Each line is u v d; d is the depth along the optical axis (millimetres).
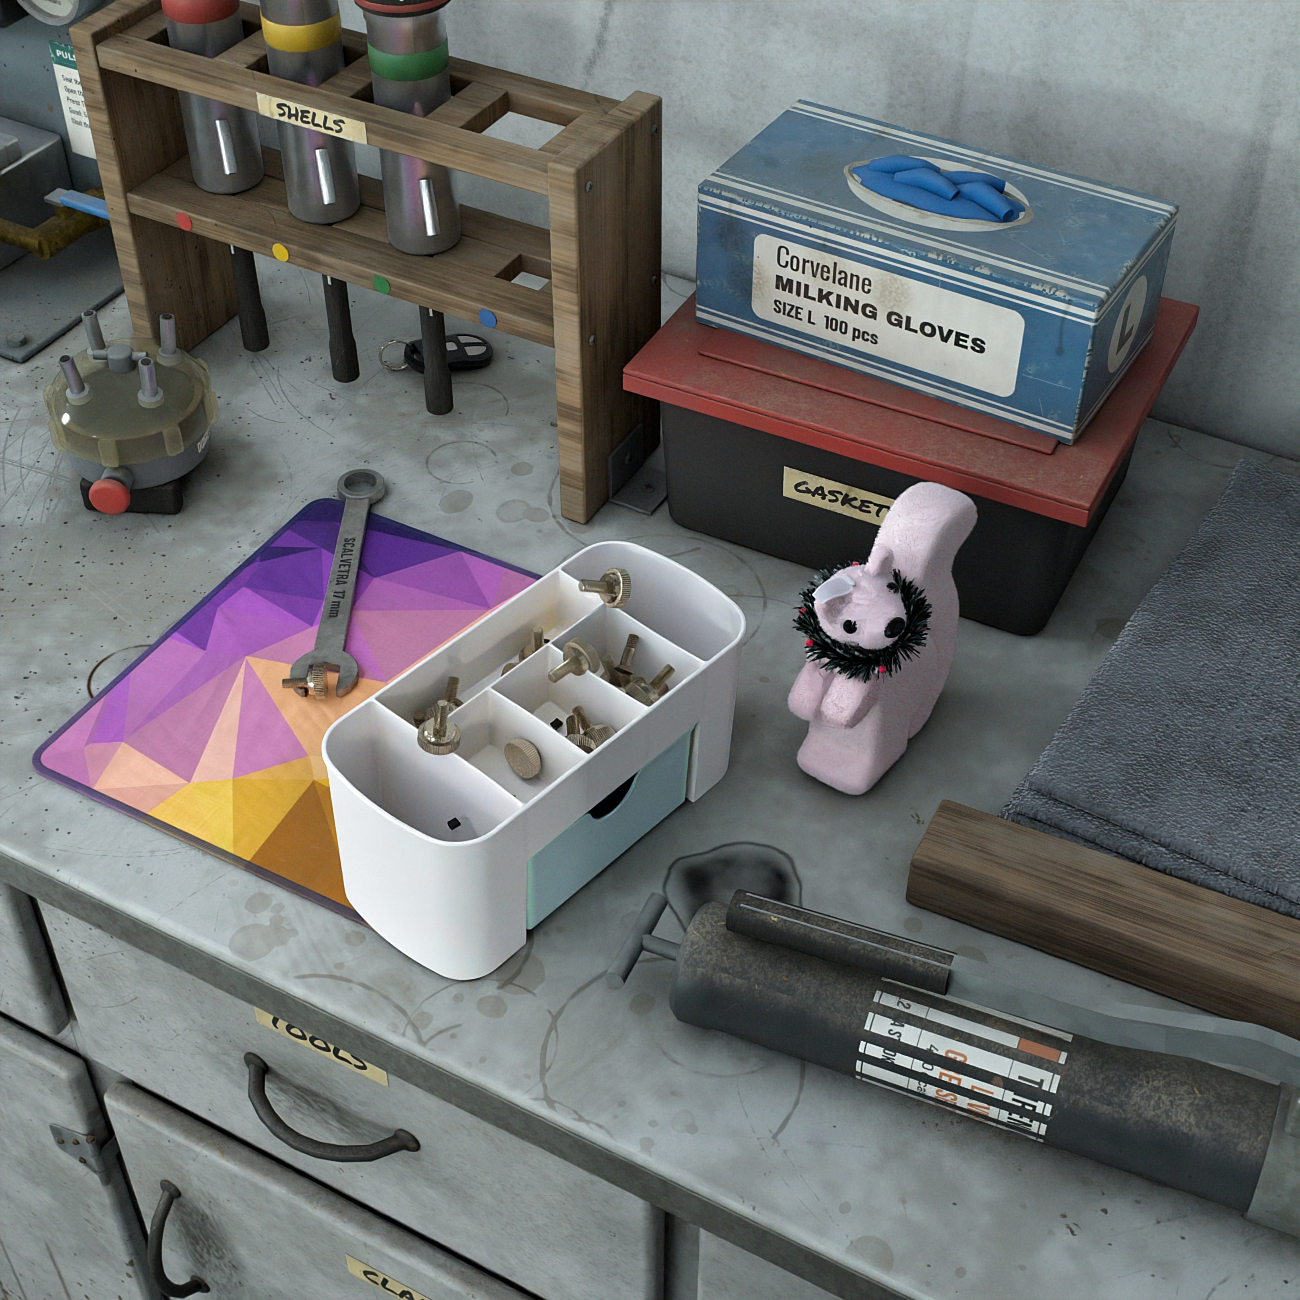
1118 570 1138
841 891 957
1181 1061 817
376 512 1178
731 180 1059
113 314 1340
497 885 877
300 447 1227
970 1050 824
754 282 1076
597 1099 867
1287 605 1085
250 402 1263
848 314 1054
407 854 864
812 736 1004
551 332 1087
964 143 1207
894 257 1016
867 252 1023
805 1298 910
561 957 926
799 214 1033
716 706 963
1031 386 1018
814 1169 841
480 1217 1033
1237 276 1170
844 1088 872
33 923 1122
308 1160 1101
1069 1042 821
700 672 926
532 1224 1007
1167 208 1037
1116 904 910
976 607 1092
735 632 968
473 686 967
